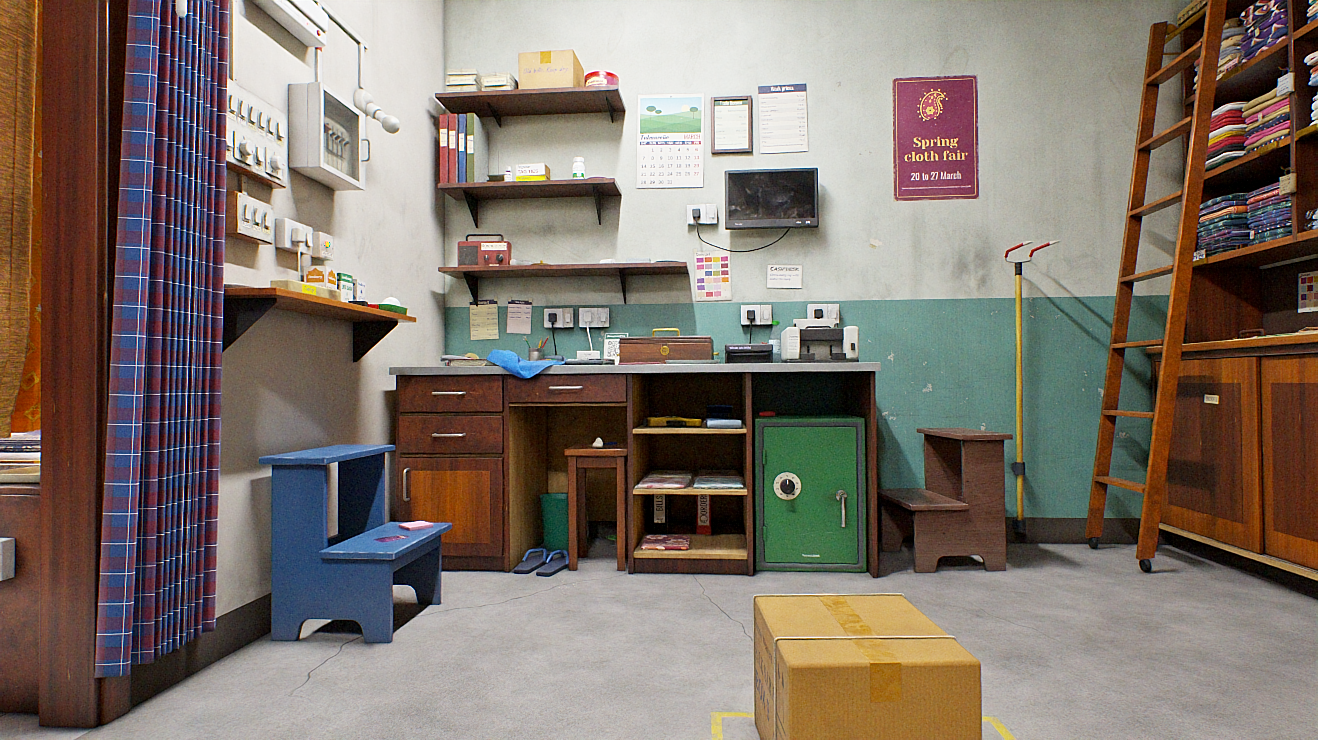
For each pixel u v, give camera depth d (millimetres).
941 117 3059
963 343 3039
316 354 2215
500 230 3223
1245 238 2704
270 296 1739
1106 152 3000
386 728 1417
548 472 3174
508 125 3226
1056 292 3009
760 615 1342
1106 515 2979
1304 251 2566
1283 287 2794
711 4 3154
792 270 3102
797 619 1278
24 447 2088
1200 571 2540
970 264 3041
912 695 1077
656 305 3156
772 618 1284
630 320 3166
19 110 1479
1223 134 2737
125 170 1456
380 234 2635
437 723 1436
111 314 1460
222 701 1544
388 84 2708
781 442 2587
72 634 1431
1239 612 2088
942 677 1079
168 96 1505
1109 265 2992
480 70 3241
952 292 3046
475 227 3233
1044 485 3003
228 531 1816
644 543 2652
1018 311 2945
